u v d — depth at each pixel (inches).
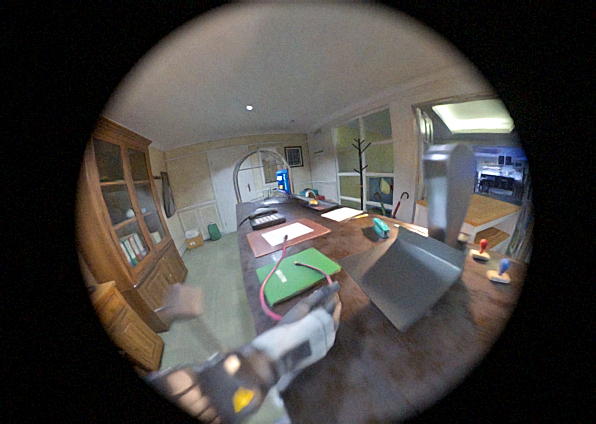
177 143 85.85
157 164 73.86
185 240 98.29
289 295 11.92
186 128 68.75
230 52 25.23
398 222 24.36
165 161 86.10
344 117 90.77
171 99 36.01
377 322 8.31
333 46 28.44
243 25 16.59
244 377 2.84
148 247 39.26
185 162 95.89
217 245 105.92
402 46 22.88
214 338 34.37
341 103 77.14
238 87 46.39
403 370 4.57
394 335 6.94
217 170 111.38
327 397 4.19
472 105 49.96
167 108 40.36
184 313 2.62
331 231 24.76
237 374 2.86
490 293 6.00
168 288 43.84
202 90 39.76
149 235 41.52
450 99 32.76
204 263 80.92
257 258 18.99
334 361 6.25
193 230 104.19
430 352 4.86
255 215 32.97
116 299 16.81
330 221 29.37
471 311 5.79
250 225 32.71
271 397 18.94
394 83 47.25
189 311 2.76
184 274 63.30
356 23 17.89
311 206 42.52
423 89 39.68
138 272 29.34
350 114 85.03
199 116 60.77
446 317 6.51
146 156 43.43
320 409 3.59
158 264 42.61
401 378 4.18
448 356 4.05
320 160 134.38
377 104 64.73
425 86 38.13
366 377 4.88
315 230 25.70
